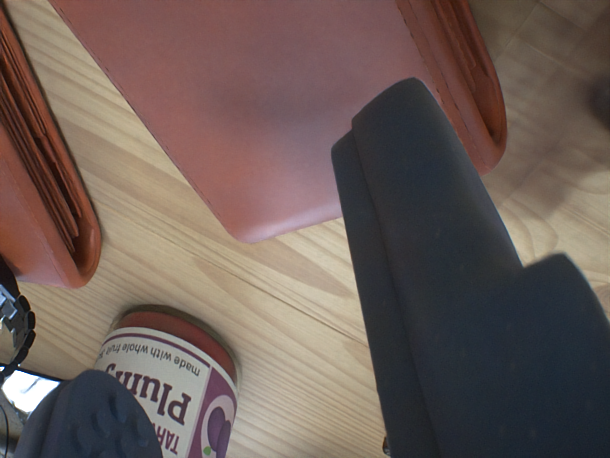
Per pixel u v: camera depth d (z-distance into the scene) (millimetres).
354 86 181
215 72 191
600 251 241
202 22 180
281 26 175
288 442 411
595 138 211
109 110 262
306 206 217
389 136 65
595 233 236
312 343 331
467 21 188
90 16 189
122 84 204
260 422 404
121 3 183
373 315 52
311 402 371
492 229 51
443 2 185
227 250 301
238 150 209
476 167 189
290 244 286
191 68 192
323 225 272
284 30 175
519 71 203
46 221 271
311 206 217
